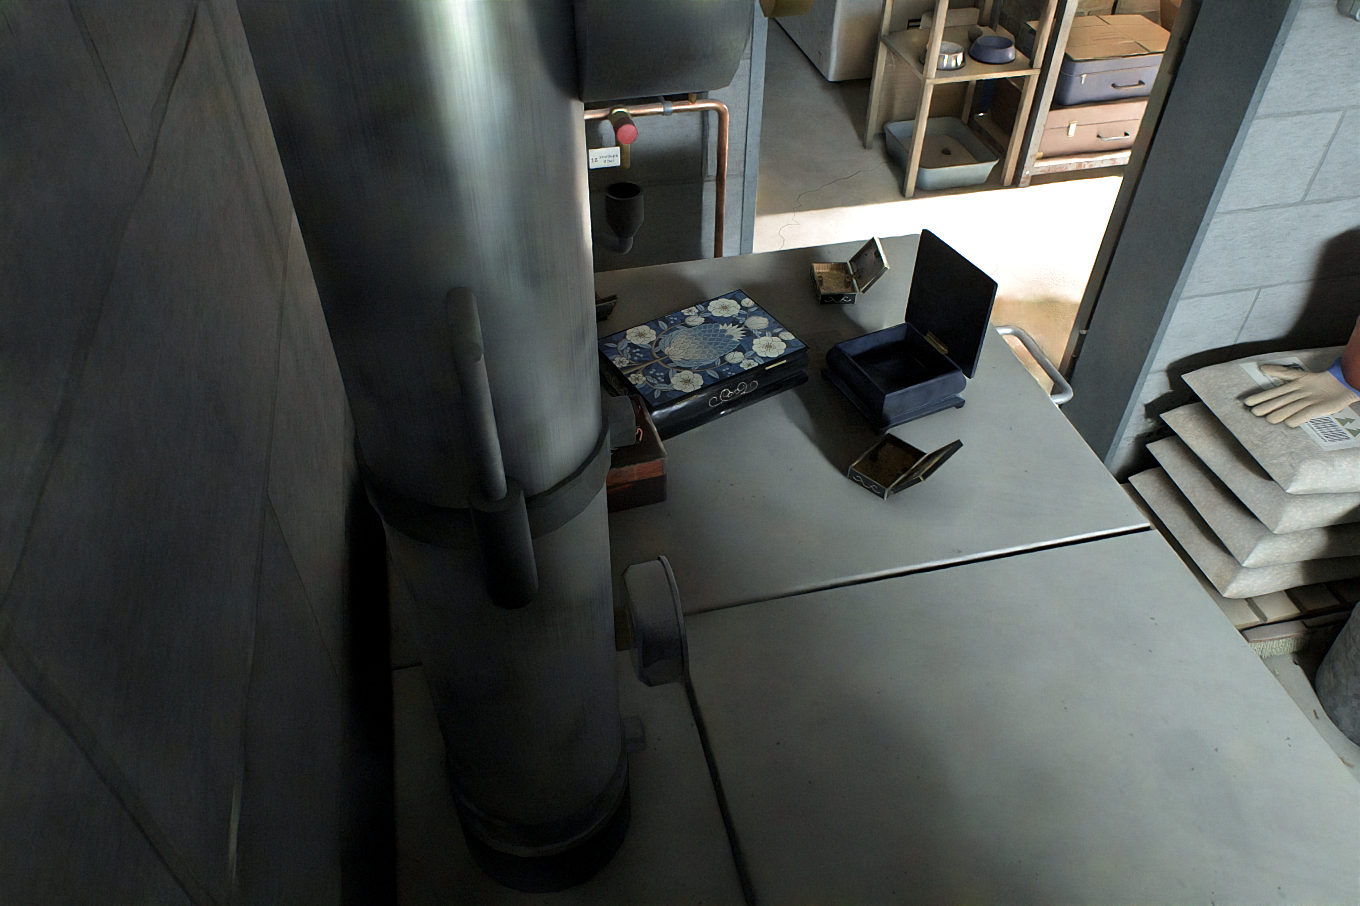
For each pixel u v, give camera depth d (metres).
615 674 0.553
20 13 0.339
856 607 0.794
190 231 0.507
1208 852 0.648
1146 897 0.627
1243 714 0.723
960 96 3.916
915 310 0.989
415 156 0.297
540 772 0.539
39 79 0.346
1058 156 3.736
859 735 0.710
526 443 0.384
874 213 3.585
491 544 0.363
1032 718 0.720
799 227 3.513
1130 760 0.696
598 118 1.494
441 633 0.463
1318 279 2.191
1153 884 0.633
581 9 0.295
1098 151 3.757
